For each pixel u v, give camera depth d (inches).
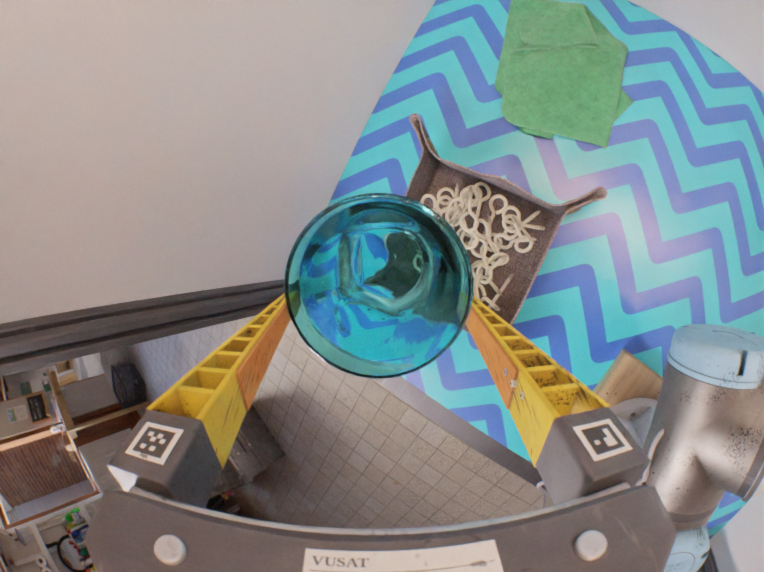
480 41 12.81
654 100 9.59
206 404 2.87
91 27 3.57
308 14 8.98
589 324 12.48
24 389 154.16
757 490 2.37
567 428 2.57
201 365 3.60
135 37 4.93
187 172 9.39
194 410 3.15
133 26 4.63
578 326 12.71
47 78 3.36
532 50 11.61
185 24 5.90
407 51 14.50
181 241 10.71
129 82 5.72
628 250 11.38
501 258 12.73
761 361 3.40
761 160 6.91
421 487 53.09
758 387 3.34
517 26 11.76
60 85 3.86
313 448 63.30
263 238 14.70
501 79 12.59
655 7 7.58
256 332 4.84
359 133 16.06
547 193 12.73
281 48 9.26
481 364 14.83
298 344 61.15
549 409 2.87
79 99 4.64
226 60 7.93
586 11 9.81
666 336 10.78
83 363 178.20
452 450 49.76
